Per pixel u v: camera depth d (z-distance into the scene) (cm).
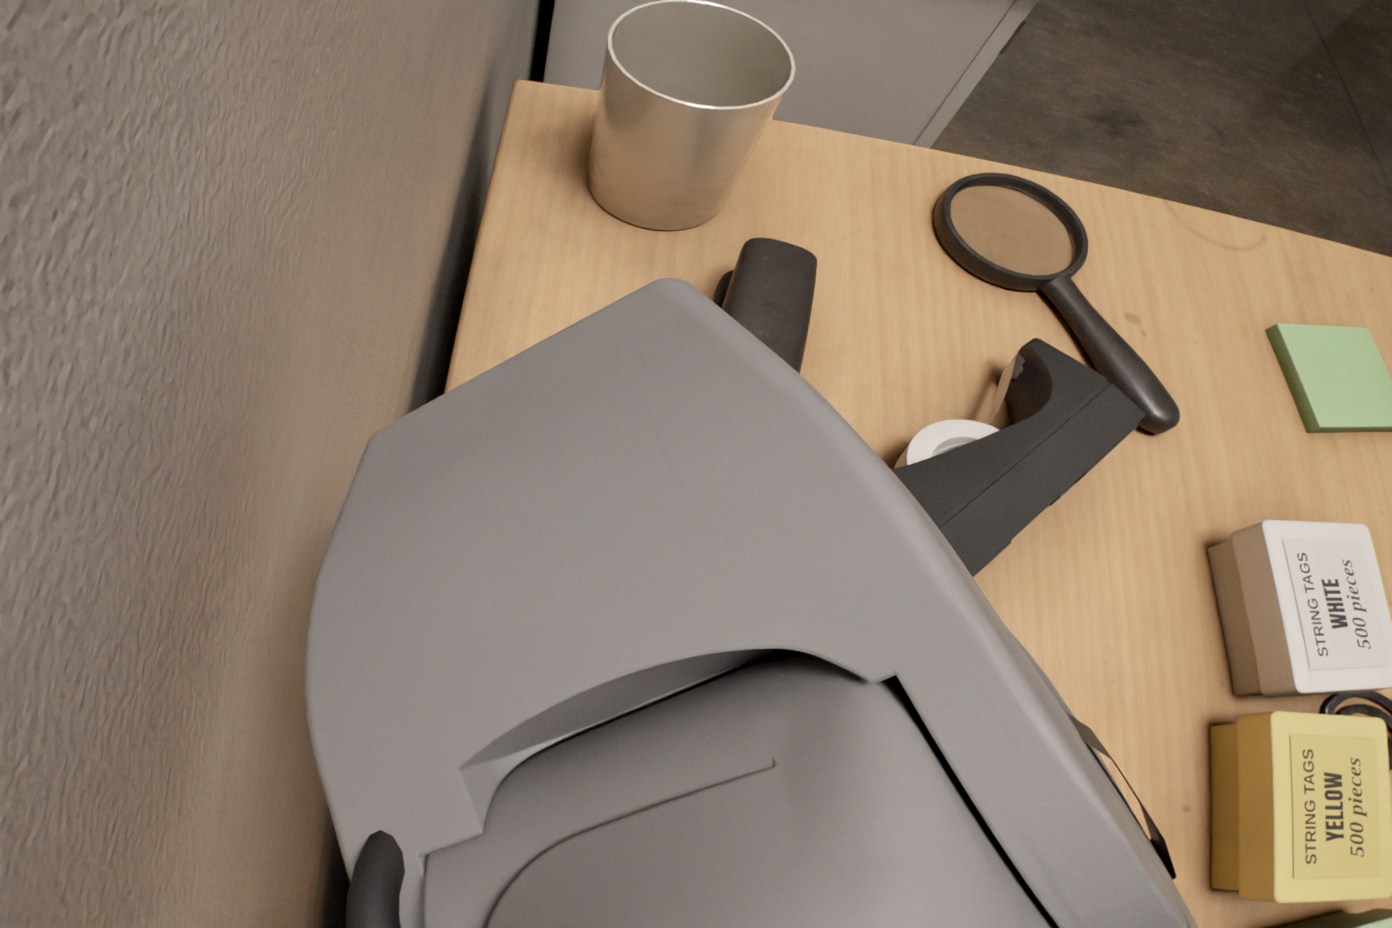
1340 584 40.4
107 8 7.9
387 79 21.9
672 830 9.0
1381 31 234.8
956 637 9.2
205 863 15.9
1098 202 52.8
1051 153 177.5
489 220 43.7
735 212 46.8
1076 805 8.5
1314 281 54.5
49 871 9.4
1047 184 52.4
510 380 14.3
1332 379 50.1
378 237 25.1
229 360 14.2
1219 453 47.3
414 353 37.8
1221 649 42.8
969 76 80.8
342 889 36.3
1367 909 39.0
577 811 10.0
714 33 40.2
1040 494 36.9
